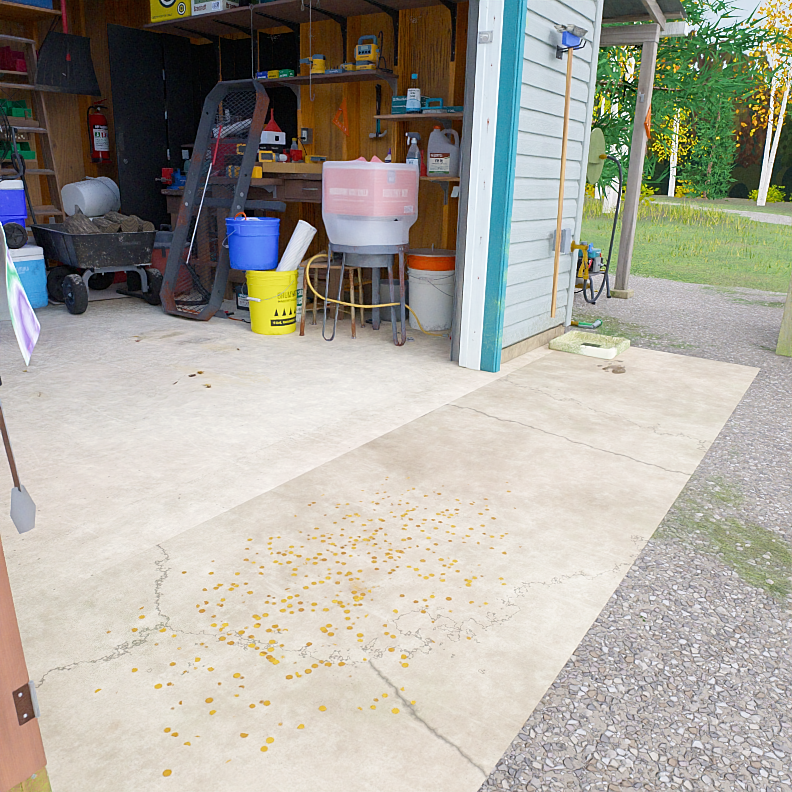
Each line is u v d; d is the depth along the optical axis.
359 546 1.704
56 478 2.014
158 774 1.030
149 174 4.989
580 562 1.660
